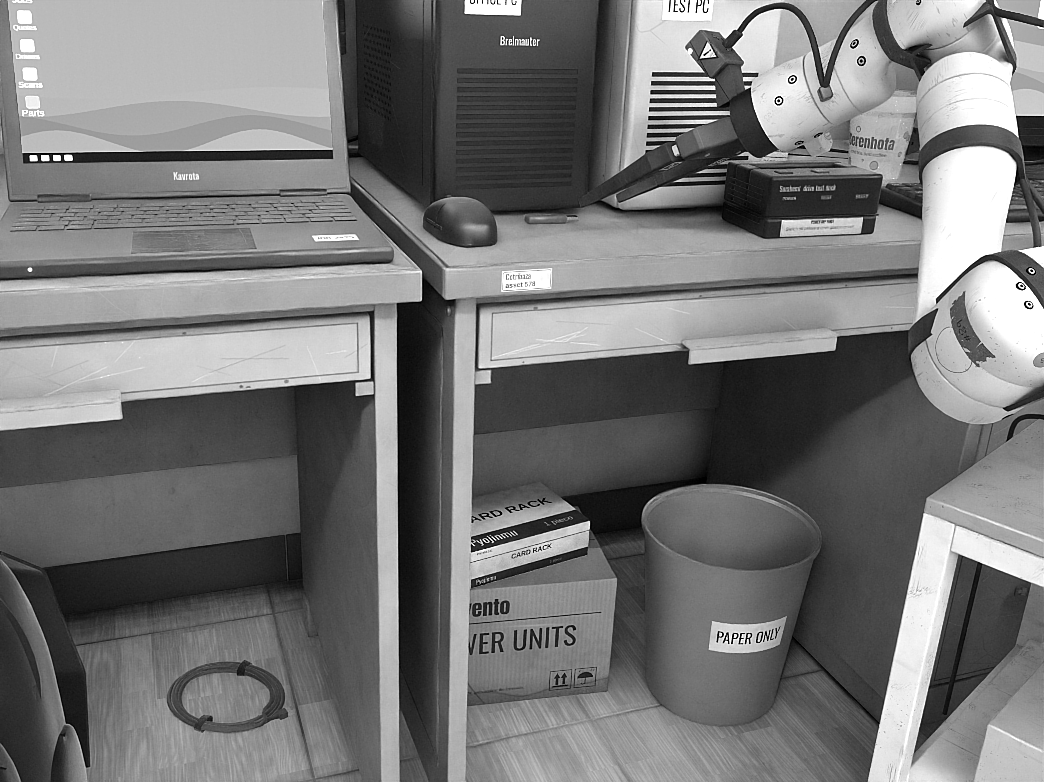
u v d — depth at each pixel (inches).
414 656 51.28
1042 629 52.73
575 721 59.07
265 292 35.06
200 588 69.32
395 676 43.96
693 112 44.95
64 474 58.41
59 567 65.47
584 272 38.90
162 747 55.86
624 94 44.29
